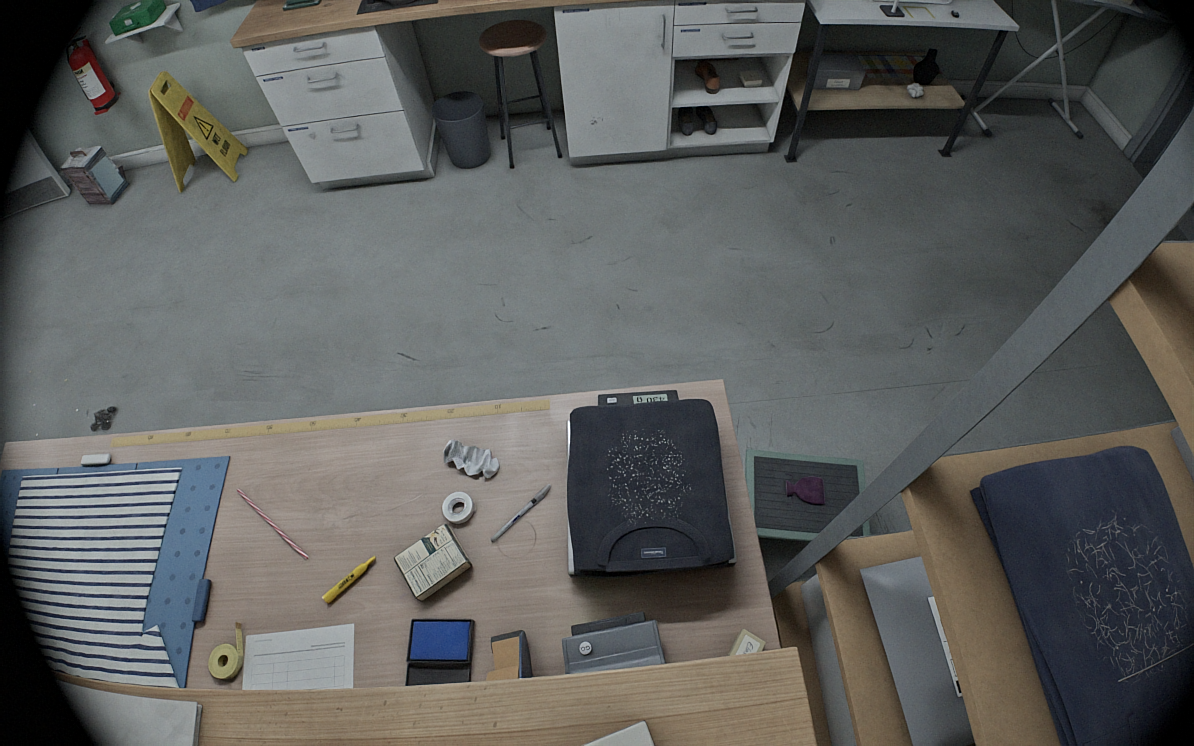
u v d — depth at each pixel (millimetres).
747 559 1015
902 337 2361
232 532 1039
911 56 3025
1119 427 2122
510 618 965
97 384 2268
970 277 2537
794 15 2302
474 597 983
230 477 1099
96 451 1126
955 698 776
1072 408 2172
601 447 1027
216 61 2667
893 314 2425
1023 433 2118
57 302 2532
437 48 2819
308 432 1153
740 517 1056
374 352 2341
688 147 2929
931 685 788
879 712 810
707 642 943
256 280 2564
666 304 2461
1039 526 563
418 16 2130
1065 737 475
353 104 2436
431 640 932
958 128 2853
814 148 3019
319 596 980
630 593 986
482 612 970
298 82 2304
